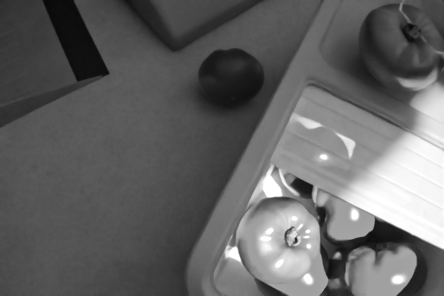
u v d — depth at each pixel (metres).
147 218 0.566
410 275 0.398
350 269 0.426
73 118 0.615
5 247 0.536
